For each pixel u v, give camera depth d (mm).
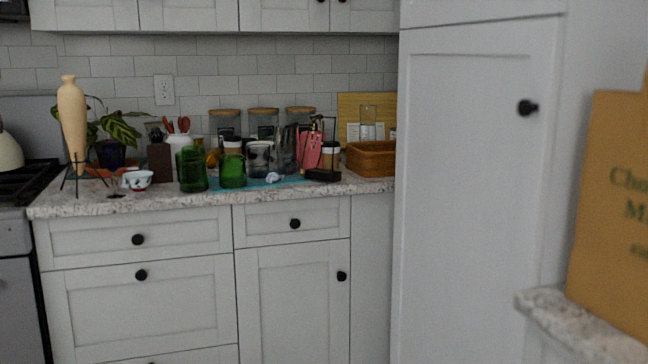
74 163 1471
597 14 806
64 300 1471
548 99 822
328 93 2148
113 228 1467
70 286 1467
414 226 1366
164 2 1617
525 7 860
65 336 1497
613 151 749
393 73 2202
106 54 1894
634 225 727
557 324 787
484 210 1036
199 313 1597
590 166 791
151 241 1505
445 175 1183
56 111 1591
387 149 1875
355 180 1638
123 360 1561
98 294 1501
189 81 1992
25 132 1823
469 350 1133
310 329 1714
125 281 1505
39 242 1416
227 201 1499
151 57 1936
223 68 2014
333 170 1646
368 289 1727
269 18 1704
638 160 711
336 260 1669
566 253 904
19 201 1397
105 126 1636
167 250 1515
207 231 1542
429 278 1301
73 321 1501
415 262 1376
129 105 1956
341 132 2067
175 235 1519
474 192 1068
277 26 1717
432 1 1169
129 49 1910
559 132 840
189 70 1983
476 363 1109
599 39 818
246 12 1680
